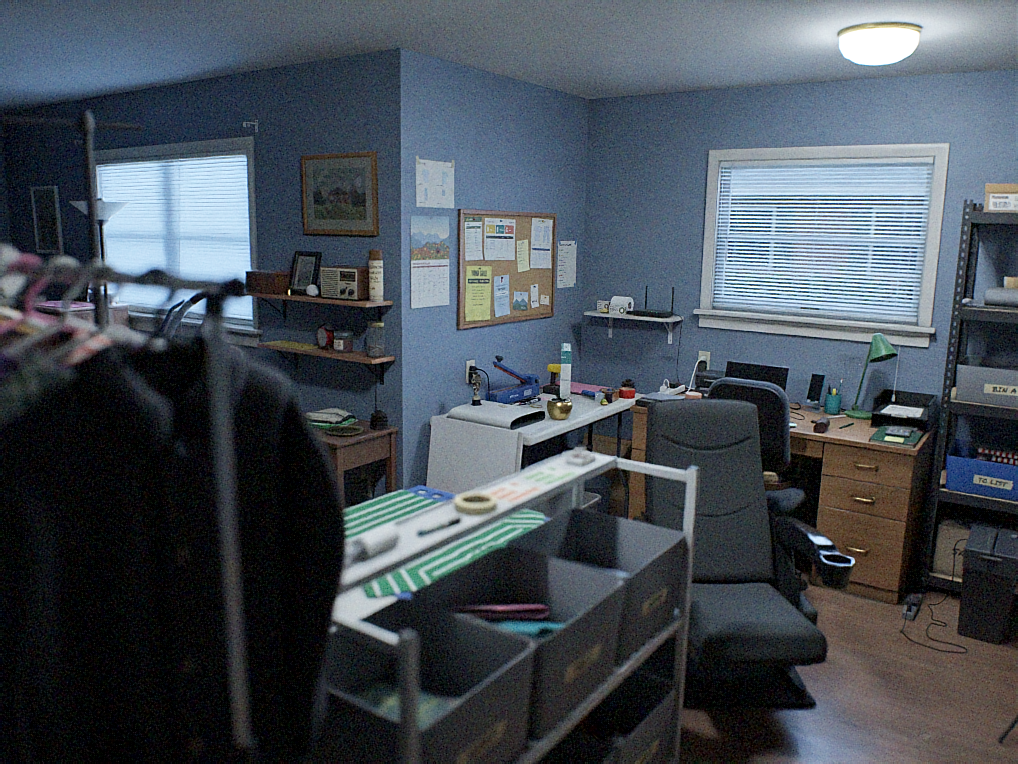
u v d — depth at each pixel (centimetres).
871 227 409.5
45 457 97.9
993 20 282.5
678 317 468.3
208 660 121.0
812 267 428.7
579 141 486.1
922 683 302.4
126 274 111.6
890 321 413.8
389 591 206.0
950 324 356.2
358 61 369.7
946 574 376.4
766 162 434.1
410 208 372.8
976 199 379.6
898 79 391.0
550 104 455.9
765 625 251.5
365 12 295.6
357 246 387.1
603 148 488.2
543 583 214.8
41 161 550.8
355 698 169.4
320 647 133.5
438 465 393.4
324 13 297.4
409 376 386.8
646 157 473.2
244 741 113.6
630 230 486.1
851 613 359.1
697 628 257.7
